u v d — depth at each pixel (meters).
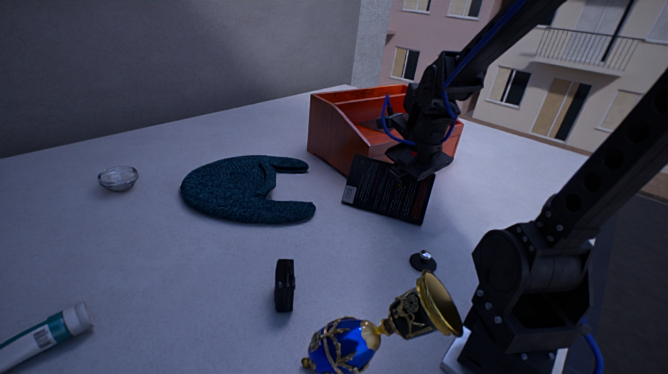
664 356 1.468
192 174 0.748
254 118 1.152
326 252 0.603
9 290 0.479
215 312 0.476
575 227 0.315
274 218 0.649
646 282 1.868
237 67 1.278
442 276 0.576
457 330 0.327
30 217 0.617
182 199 0.706
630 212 2.518
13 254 0.537
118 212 0.651
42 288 0.486
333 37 1.618
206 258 0.565
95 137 1.001
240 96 1.342
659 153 0.255
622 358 1.441
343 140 0.810
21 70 0.819
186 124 1.056
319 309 0.496
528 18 0.382
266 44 1.337
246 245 0.601
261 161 0.804
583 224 0.313
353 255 0.602
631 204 2.627
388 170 0.716
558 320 0.379
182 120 1.082
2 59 0.786
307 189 0.783
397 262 0.596
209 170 0.765
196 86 1.182
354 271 0.568
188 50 1.110
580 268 0.353
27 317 0.445
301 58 1.513
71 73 0.896
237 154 0.907
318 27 1.517
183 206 0.685
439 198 0.798
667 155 0.258
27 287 0.486
